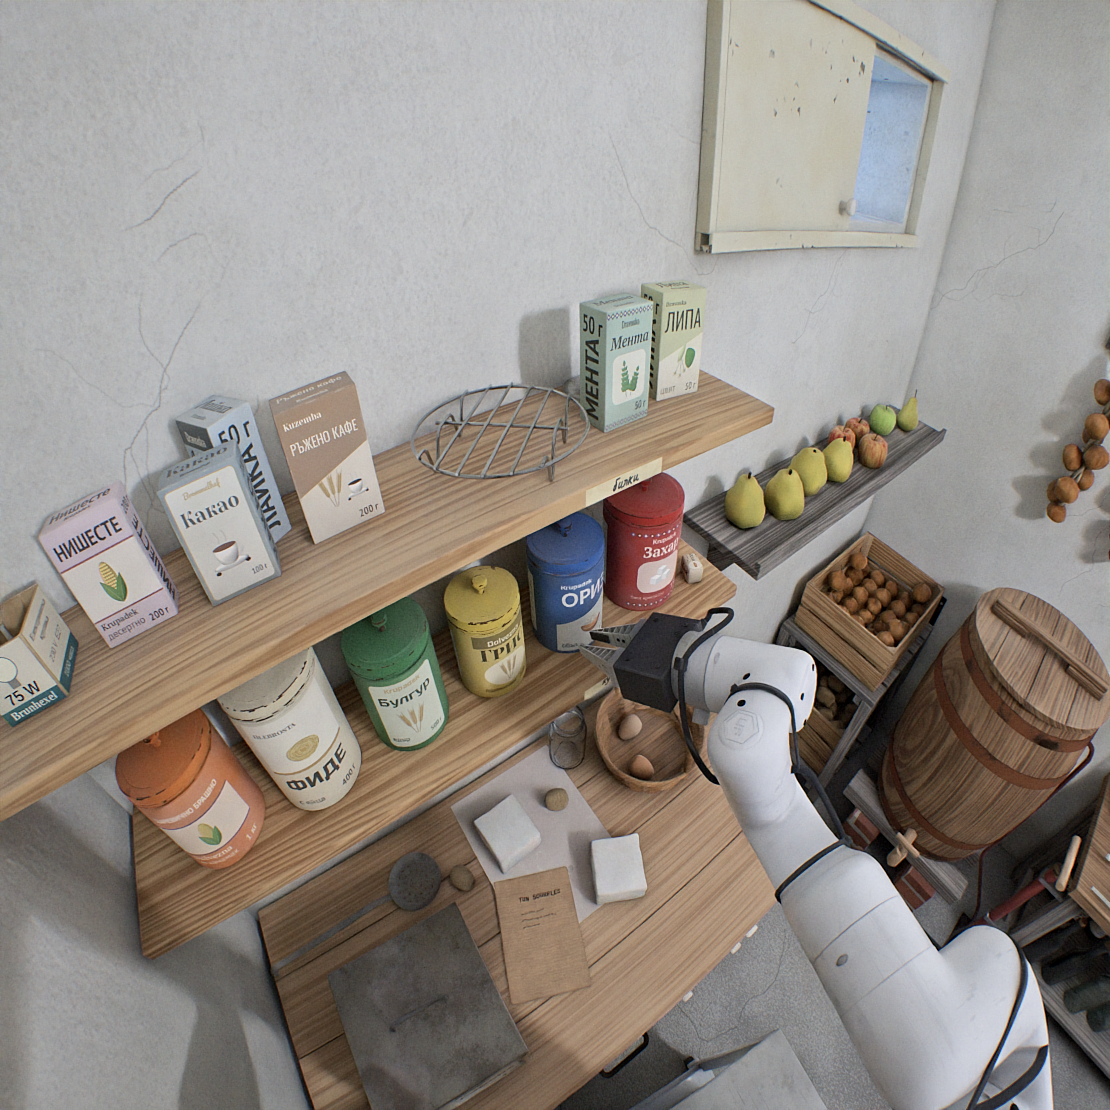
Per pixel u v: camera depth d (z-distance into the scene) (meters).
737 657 0.496
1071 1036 1.041
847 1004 0.281
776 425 1.086
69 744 0.318
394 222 0.462
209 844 0.504
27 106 0.223
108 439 0.394
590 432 0.595
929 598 1.559
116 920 0.460
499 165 0.487
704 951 0.824
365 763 0.644
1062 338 0.987
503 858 0.911
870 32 0.586
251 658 0.382
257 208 0.379
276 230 0.400
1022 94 0.806
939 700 1.253
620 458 0.553
